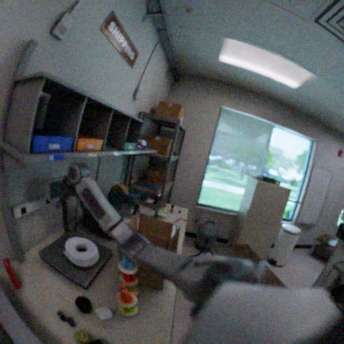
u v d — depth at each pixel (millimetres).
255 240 2359
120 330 258
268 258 2470
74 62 457
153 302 458
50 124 392
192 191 2686
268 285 1233
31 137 214
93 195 389
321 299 121
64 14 206
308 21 716
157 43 1283
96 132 624
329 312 93
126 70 1008
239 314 108
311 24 734
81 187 378
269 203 2315
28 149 202
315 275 1949
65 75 439
